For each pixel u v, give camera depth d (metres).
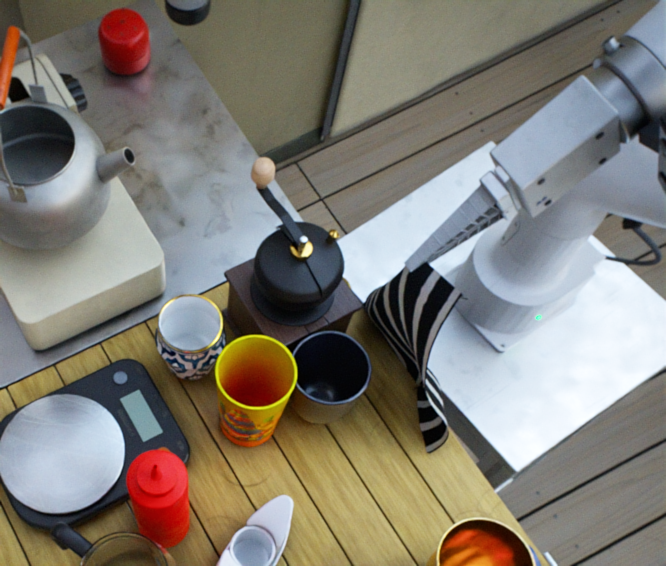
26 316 0.839
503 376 0.985
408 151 1.921
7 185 0.737
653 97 0.617
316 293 0.766
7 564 0.814
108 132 1.014
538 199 0.682
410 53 1.789
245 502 0.838
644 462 1.637
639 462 1.637
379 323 0.863
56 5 1.251
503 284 0.944
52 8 1.252
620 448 1.648
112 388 0.863
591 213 0.827
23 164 0.847
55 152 0.853
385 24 1.661
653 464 1.636
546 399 0.973
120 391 0.862
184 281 0.936
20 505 0.815
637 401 1.685
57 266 0.861
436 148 1.924
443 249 0.715
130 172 0.993
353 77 1.753
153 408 0.855
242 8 1.450
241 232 0.961
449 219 0.698
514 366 0.990
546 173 0.645
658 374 1.718
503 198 0.666
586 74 1.995
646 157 0.755
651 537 1.582
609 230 1.837
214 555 0.818
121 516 0.833
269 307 0.817
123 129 1.016
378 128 1.946
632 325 1.009
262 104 1.698
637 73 0.615
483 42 1.907
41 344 0.882
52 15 1.261
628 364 0.990
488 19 1.843
